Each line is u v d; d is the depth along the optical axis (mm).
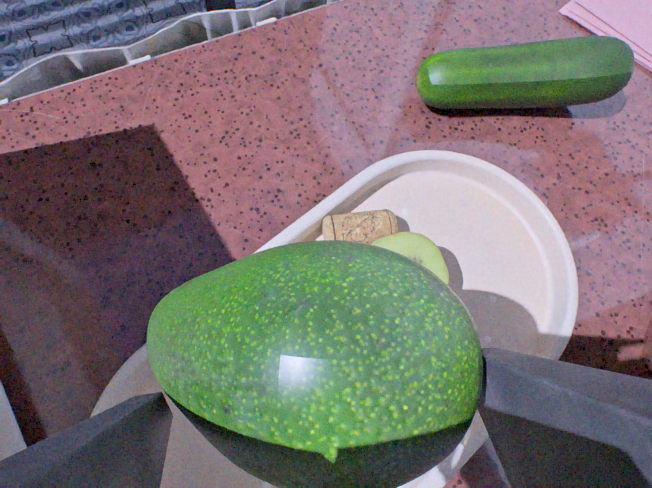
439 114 340
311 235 285
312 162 318
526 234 296
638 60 369
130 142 314
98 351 264
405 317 85
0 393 238
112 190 300
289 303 87
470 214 299
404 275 92
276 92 337
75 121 317
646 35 373
